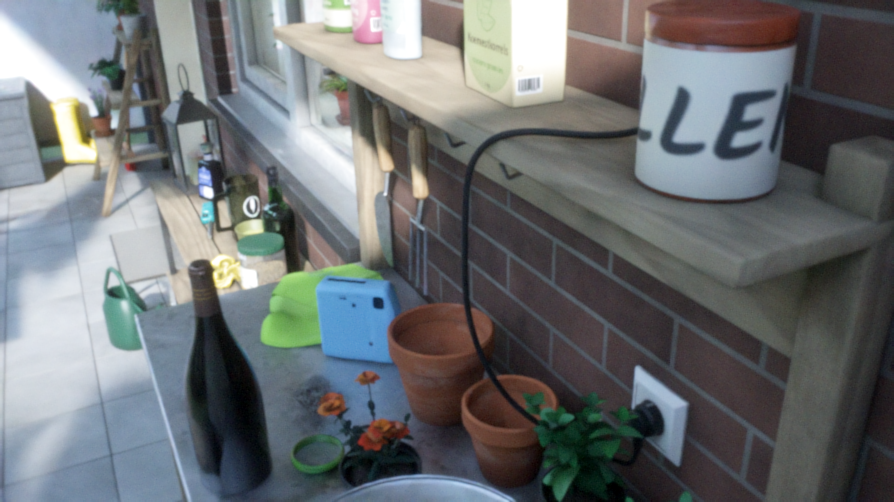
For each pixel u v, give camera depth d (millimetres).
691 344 779
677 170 543
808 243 486
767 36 495
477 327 1106
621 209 553
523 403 995
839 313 550
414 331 1109
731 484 769
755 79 506
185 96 2471
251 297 1422
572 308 967
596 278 906
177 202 2481
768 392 698
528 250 1034
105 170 4808
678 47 513
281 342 1264
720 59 502
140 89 5135
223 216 2364
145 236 3836
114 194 4425
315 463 1008
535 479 970
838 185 529
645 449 889
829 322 560
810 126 598
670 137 539
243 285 1849
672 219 521
